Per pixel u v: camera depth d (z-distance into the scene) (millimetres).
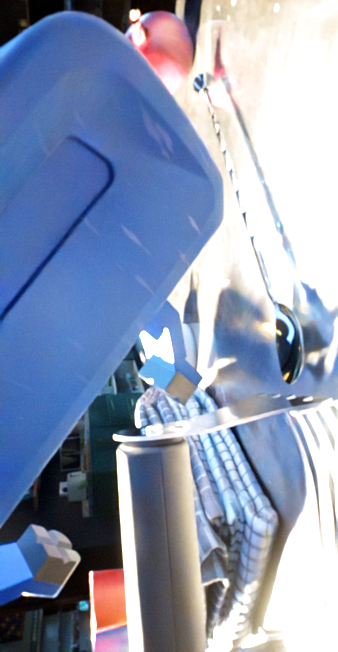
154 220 116
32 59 79
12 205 94
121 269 114
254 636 312
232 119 315
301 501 237
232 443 324
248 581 273
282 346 239
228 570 291
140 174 110
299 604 243
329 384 206
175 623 156
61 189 100
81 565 3699
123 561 3806
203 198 124
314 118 210
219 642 396
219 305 360
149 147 107
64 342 109
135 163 108
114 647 577
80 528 3814
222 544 255
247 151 291
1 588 129
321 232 208
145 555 158
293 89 229
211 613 294
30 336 103
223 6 324
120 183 107
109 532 3790
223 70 329
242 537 274
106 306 114
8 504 113
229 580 297
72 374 113
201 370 420
